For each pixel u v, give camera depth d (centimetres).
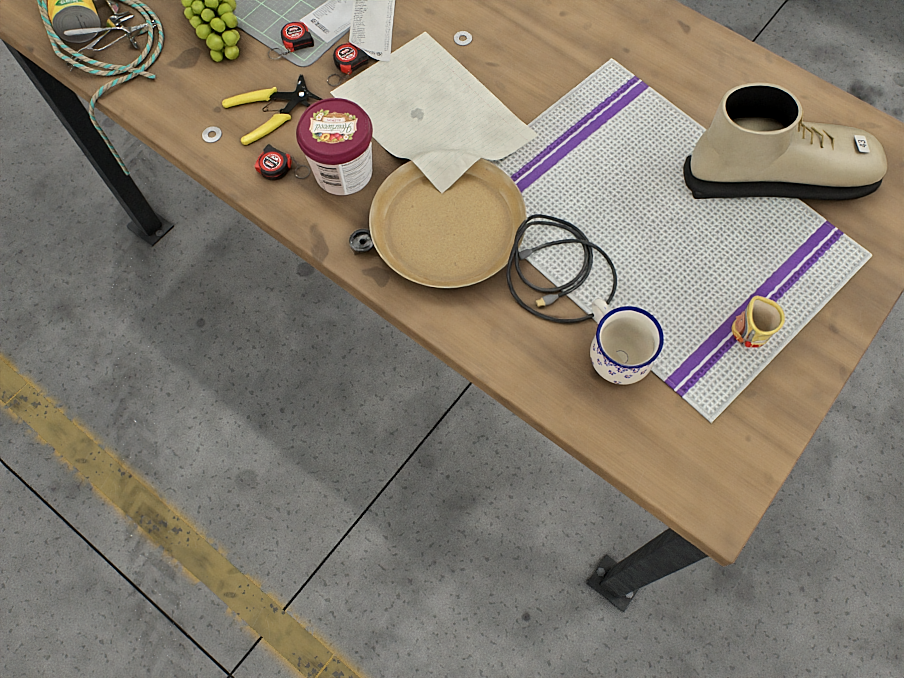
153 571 176.2
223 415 190.7
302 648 169.7
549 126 128.3
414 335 115.4
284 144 127.4
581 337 113.7
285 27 134.1
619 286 116.7
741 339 111.5
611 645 169.9
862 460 186.0
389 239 119.5
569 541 178.7
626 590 161.0
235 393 193.0
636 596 173.9
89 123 171.1
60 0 129.8
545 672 167.8
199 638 170.6
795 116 109.0
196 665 168.5
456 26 137.3
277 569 176.4
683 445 107.3
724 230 120.5
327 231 120.9
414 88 131.8
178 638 170.6
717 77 132.7
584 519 180.6
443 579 175.4
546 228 120.7
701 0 243.9
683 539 111.5
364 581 175.3
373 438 188.4
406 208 121.6
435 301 116.1
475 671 167.9
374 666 168.3
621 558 177.1
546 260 118.4
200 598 173.9
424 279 116.6
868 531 179.4
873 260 118.7
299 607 173.1
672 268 117.9
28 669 168.2
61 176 218.4
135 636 170.8
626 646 169.8
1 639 170.6
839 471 184.9
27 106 228.1
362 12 138.1
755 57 134.4
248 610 172.8
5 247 209.5
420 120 129.1
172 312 201.8
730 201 122.5
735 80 132.4
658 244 119.5
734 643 170.0
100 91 130.2
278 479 184.5
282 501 182.4
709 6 242.9
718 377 110.9
